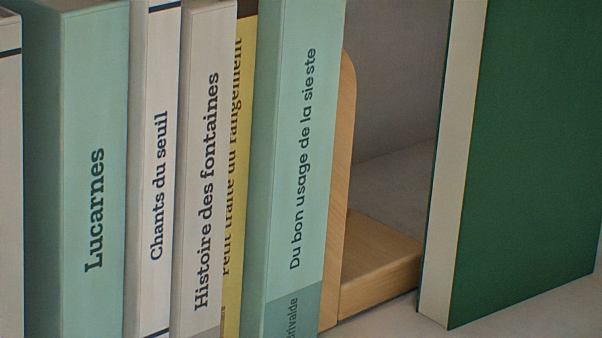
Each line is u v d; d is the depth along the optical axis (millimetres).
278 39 610
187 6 579
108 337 609
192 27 569
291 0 605
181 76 579
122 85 568
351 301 711
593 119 731
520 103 688
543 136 709
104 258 592
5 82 519
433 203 704
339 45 636
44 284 589
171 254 608
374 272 719
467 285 711
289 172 641
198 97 584
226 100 596
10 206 540
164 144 584
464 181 684
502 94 677
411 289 748
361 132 885
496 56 664
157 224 596
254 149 638
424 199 851
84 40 547
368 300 721
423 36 897
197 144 592
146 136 576
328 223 678
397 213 831
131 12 561
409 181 873
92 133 565
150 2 554
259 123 631
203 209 608
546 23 679
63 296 583
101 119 566
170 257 608
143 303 606
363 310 724
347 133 666
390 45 877
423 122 926
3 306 554
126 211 594
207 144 596
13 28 514
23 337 566
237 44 610
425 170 889
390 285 730
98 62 555
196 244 612
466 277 708
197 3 584
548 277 754
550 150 716
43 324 597
